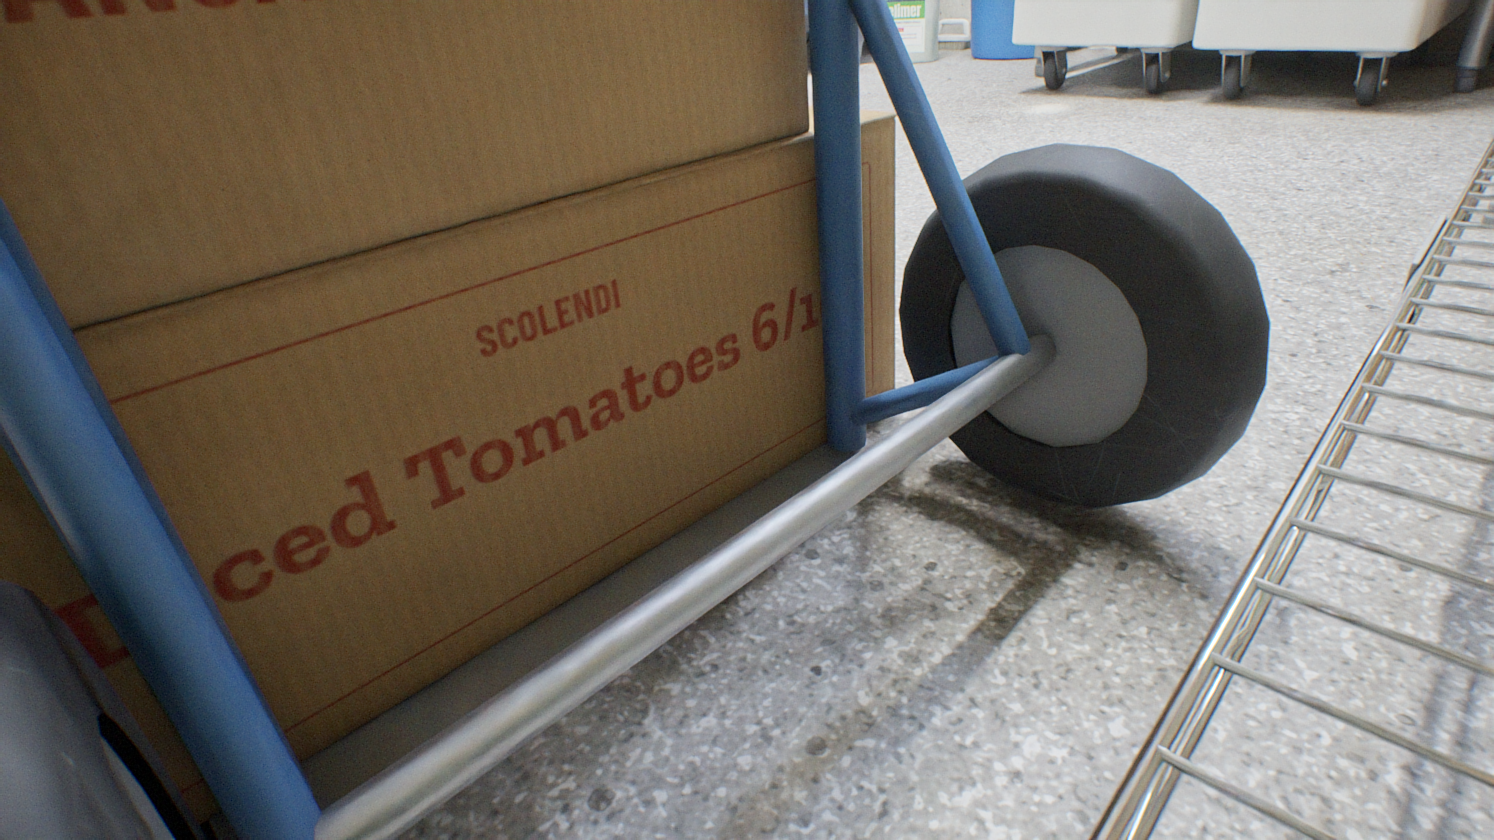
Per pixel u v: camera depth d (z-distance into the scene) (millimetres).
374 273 299
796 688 363
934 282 444
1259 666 357
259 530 297
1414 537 425
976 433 466
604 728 350
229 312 270
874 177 486
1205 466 391
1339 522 439
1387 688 343
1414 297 304
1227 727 331
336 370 300
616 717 355
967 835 298
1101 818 134
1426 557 411
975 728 338
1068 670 362
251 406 283
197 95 248
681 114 380
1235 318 349
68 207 235
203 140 253
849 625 395
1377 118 1300
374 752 340
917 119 385
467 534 360
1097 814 302
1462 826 289
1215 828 294
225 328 271
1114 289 379
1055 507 466
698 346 425
